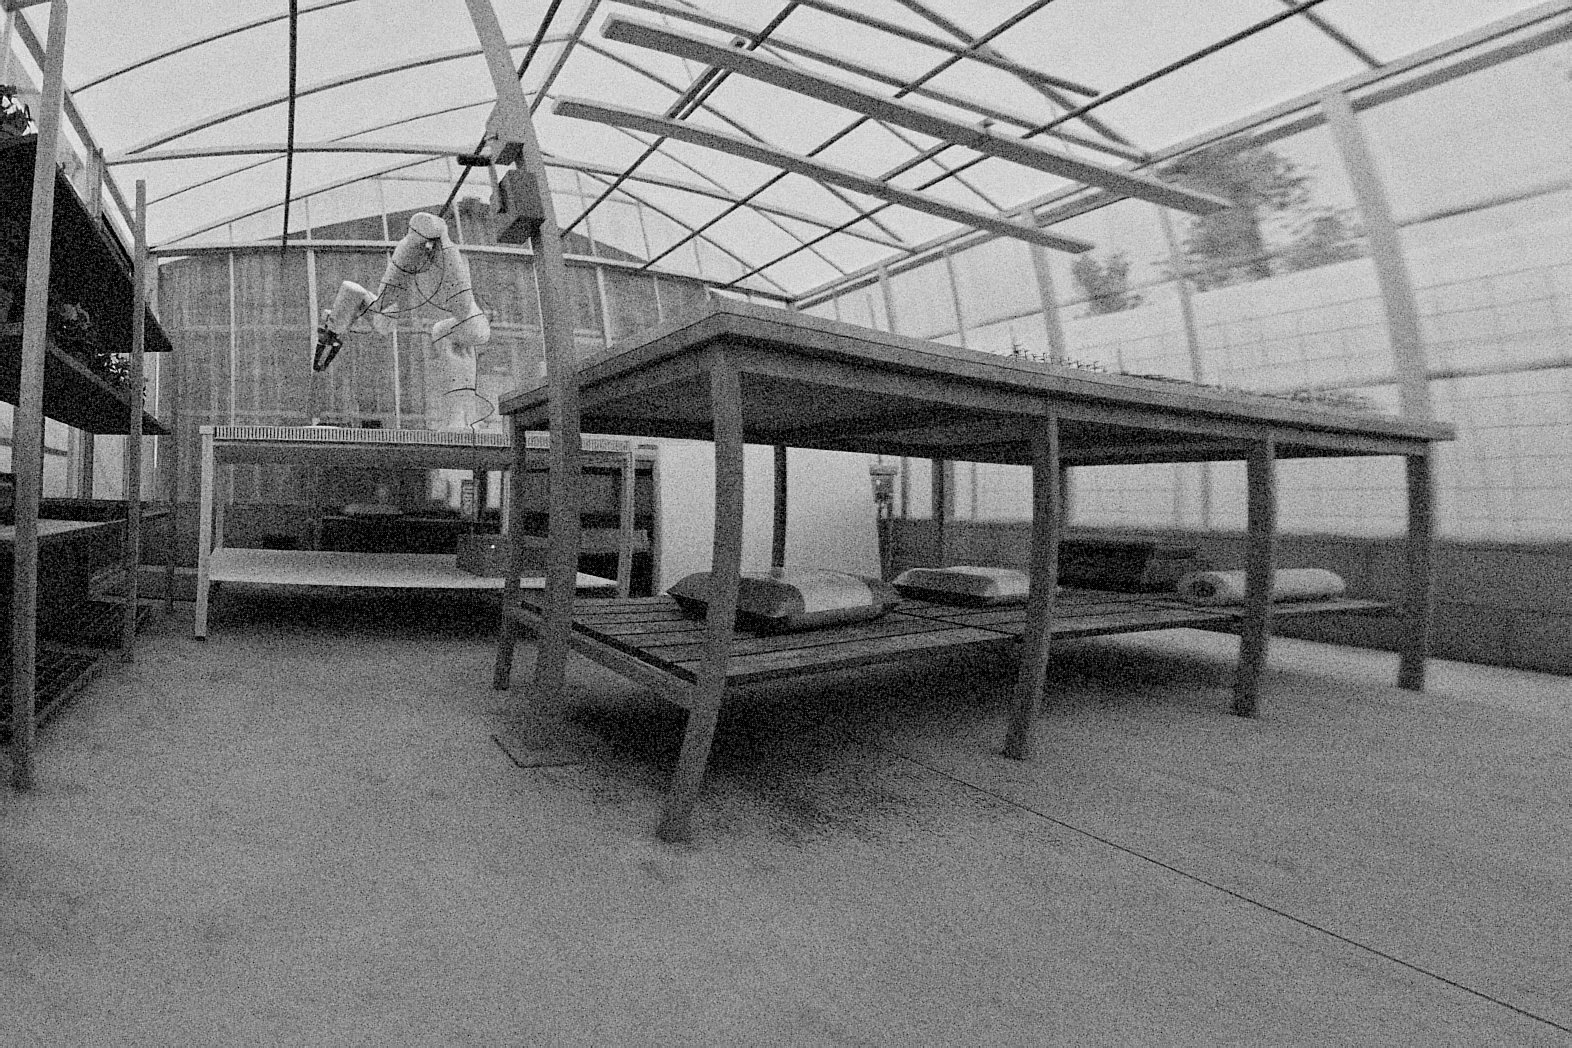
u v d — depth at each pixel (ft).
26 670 2.848
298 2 6.059
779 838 1.136
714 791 1.717
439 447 5.514
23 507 2.874
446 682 4.391
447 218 14.274
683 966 0.843
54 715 3.942
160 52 6.753
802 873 0.885
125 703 4.237
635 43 2.213
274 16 6.266
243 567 7.133
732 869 1.137
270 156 10.110
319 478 9.885
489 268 13.898
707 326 1.600
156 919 1.794
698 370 1.760
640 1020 0.740
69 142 8.225
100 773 3.064
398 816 2.398
